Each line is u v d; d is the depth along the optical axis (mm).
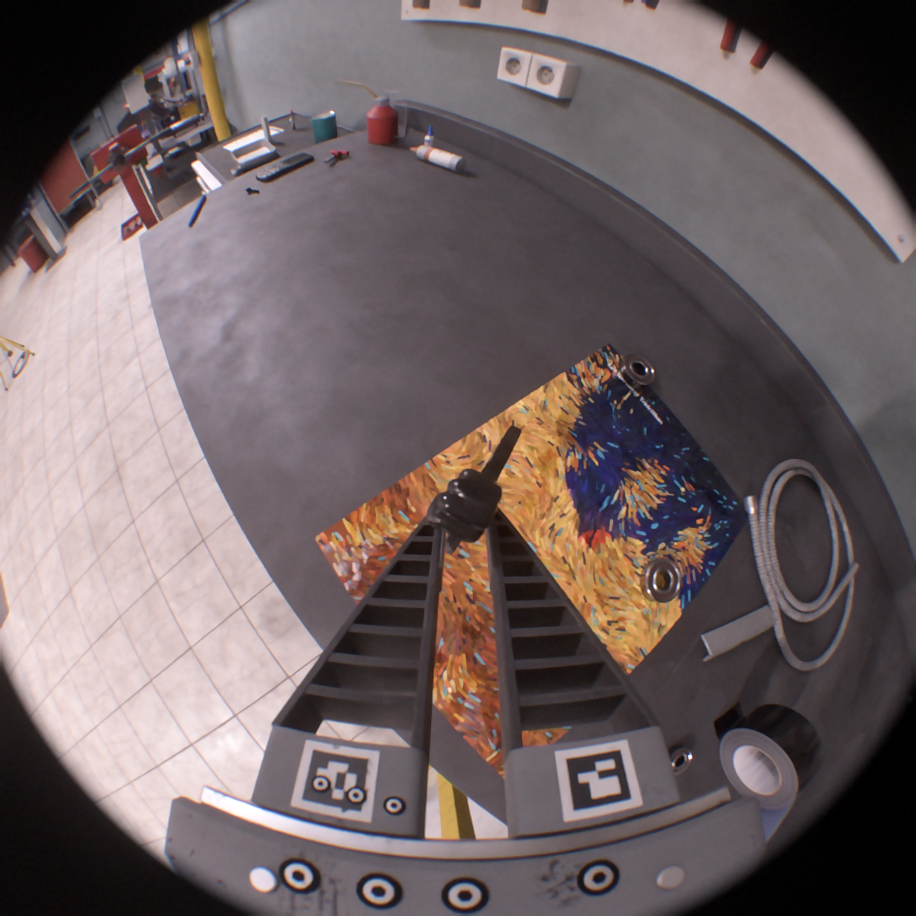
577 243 521
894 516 323
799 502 386
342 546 316
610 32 244
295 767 54
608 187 505
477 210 529
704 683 289
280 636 1025
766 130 218
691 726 269
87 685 746
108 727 698
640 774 53
